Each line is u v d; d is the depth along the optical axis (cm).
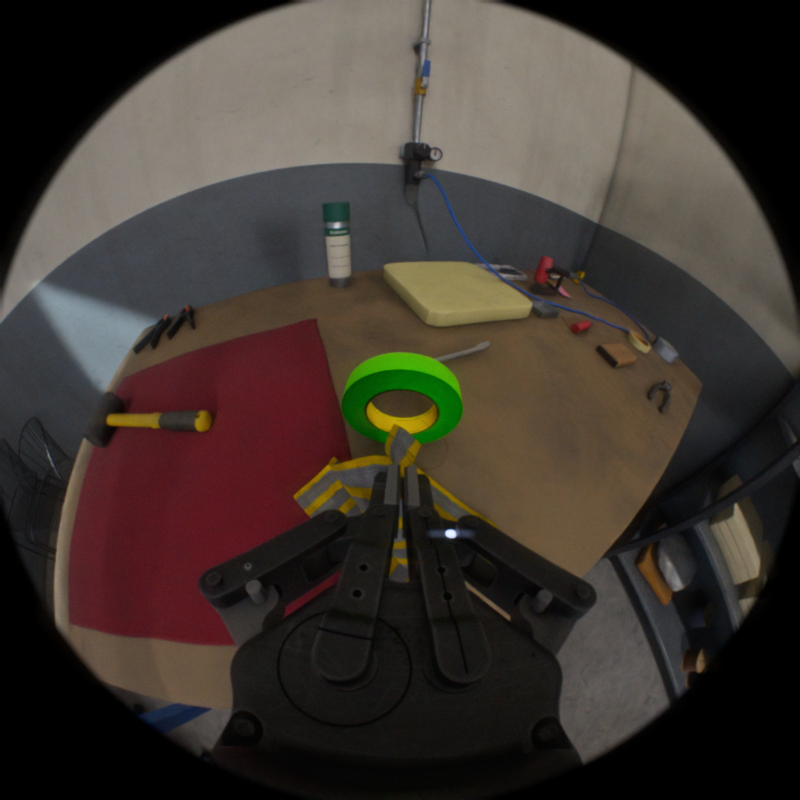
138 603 11.8
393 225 67.6
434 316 48.4
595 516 24.0
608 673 39.3
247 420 31.5
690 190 29.8
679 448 72.3
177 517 20.6
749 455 32.1
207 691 8.0
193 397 33.5
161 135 18.5
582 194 70.8
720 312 41.0
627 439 32.6
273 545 6.6
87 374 47.4
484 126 45.2
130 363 39.1
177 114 16.6
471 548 7.6
